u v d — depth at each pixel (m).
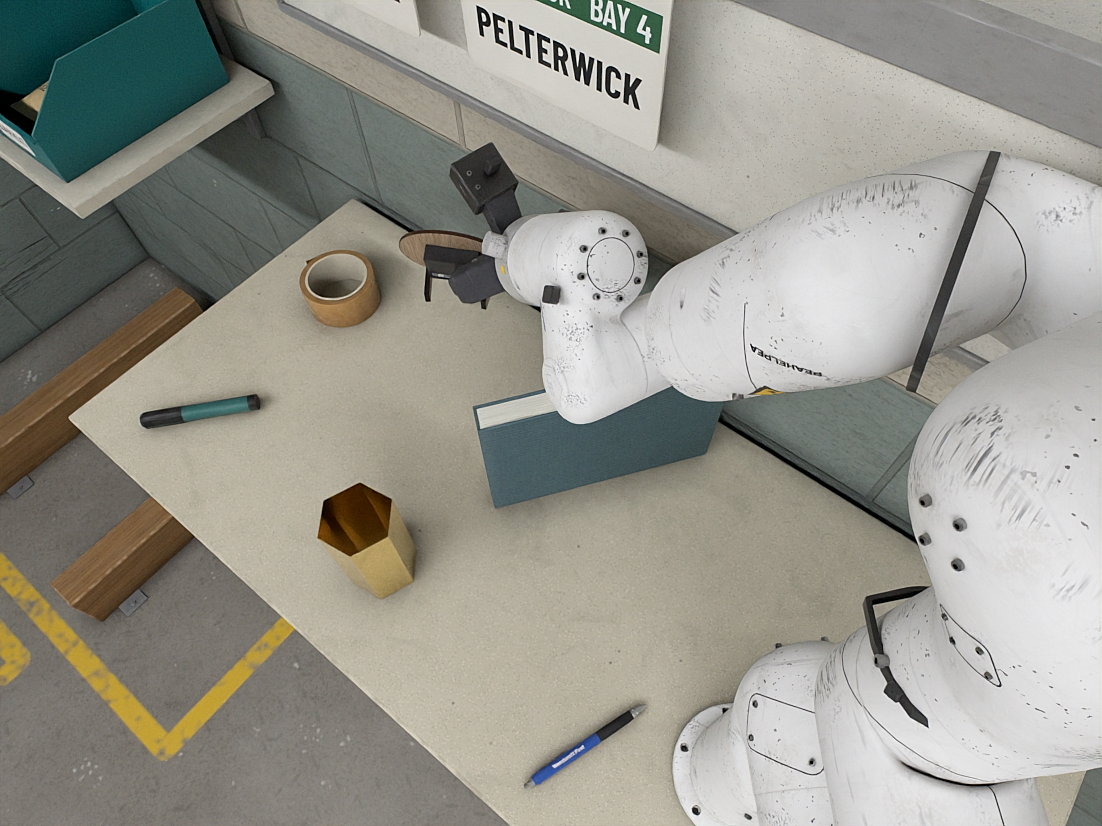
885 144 0.508
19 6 0.928
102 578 1.707
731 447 0.885
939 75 0.408
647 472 0.869
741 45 0.524
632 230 0.507
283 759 1.626
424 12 0.711
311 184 1.207
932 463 0.224
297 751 1.635
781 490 0.855
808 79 0.510
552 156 0.773
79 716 1.675
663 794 0.693
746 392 0.373
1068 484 0.193
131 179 0.932
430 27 0.721
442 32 0.715
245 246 1.673
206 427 0.905
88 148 0.912
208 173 1.487
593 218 0.496
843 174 0.545
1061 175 0.299
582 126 0.684
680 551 0.818
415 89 0.843
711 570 0.806
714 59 0.546
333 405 0.920
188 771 1.615
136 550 1.748
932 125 0.478
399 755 1.629
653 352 0.407
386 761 1.623
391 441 0.893
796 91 0.522
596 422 0.733
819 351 0.293
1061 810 0.683
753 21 0.506
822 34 0.433
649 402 0.729
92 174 0.923
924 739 0.308
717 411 0.787
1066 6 0.388
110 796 1.589
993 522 0.203
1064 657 0.202
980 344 0.574
